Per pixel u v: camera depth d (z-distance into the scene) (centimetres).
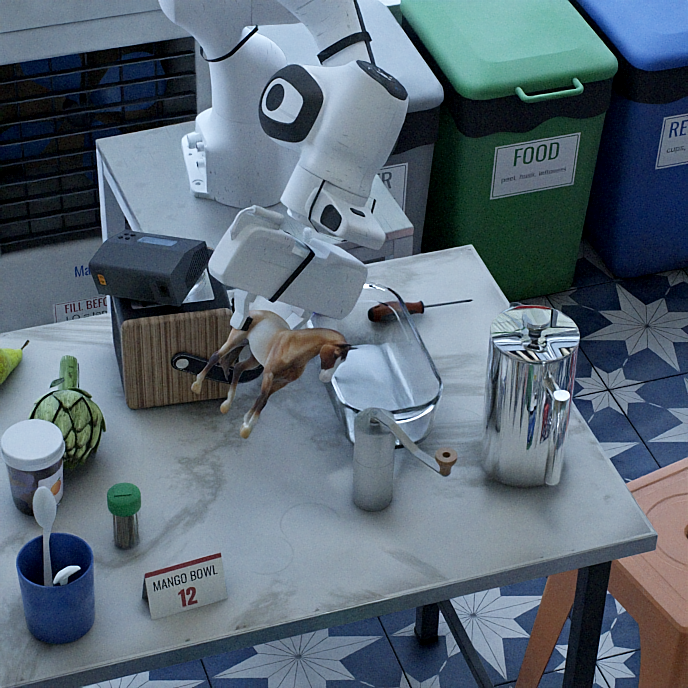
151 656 215.4
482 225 368.8
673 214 383.6
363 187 215.7
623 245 386.1
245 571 225.3
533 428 230.6
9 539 228.4
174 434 243.1
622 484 237.9
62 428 232.5
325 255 221.1
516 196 366.8
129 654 215.2
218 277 213.4
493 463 236.4
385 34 358.1
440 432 244.4
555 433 225.2
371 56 231.9
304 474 238.0
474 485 237.2
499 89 348.1
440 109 363.6
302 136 216.7
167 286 235.7
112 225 313.3
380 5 367.6
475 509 234.0
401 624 318.9
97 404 247.1
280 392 249.6
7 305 349.4
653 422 358.5
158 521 231.2
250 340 217.1
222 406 221.6
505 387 228.2
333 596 222.5
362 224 212.6
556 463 228.1
